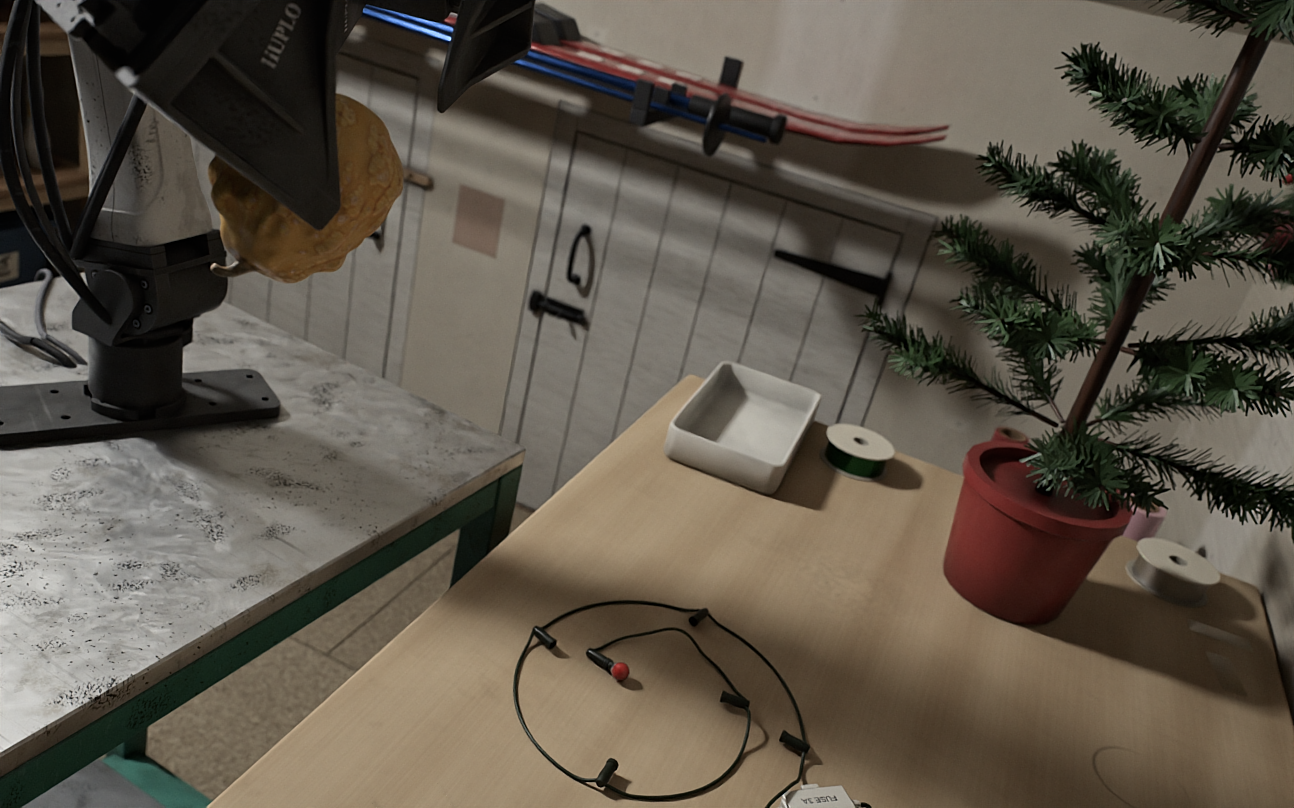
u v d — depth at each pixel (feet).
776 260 6.048
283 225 1.271
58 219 2.394
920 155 5.555
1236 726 2.696
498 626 2.399
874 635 2.689
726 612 2.635
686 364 6.492
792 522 3.100
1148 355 2.543
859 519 3.205
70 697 1.860
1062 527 2.686
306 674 5.544
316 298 7.457
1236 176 5.055
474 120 6.503
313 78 1.169
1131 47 5.045
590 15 5.999
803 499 3.239
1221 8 2.353
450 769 2.009
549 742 2.121
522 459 2.961
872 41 5.465
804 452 3.530
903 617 2.790
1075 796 2.331
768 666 2.484
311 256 1.325
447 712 2.134
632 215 6.304
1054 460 2.476
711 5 5.720
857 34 5.482
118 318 2.433
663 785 2.088
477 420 7.258
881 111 5.558
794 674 2.479
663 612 2.578
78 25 1.060
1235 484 2.502
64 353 2.829
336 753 1.986
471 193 6.678
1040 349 2.444
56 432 2.508
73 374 2.795
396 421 2.934
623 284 6.479
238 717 5.204
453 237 6.839
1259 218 2.723
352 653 5.748
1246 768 2.556
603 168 6.278
